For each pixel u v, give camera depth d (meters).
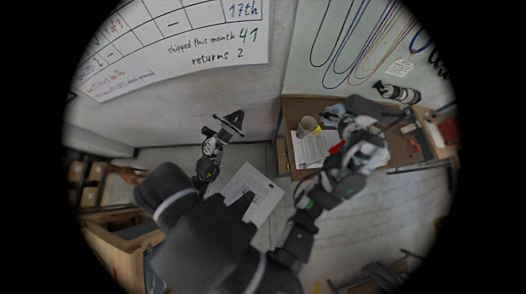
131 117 0.671
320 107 0.592
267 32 0.305
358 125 0.190
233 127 0.392
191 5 0.197
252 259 0.131
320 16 0.235
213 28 0.275
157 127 0.889
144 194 0.135
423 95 0.472
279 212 1.156
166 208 0.134
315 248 0.977
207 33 0.287
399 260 0.664
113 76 0.319
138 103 0.550
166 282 0.075
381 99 0.579
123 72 0.324
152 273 0.377
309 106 0.594
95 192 1.011
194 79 0.480
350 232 1.010
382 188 1.176
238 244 0.129
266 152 1.428
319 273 0.852
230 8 0.225
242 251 0.122
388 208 1.061
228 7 0.222
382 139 0.145
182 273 0.083
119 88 0.393
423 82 0.359
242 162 1.384
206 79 0.492
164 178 0.158
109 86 0.357
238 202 0.405
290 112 0.578
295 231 0.187
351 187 0.166
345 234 1.007
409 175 1.202
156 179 0.152
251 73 0.487
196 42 0.310
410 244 0.799
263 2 0.216
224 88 0.566
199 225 0.113
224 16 0.245
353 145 0.168
